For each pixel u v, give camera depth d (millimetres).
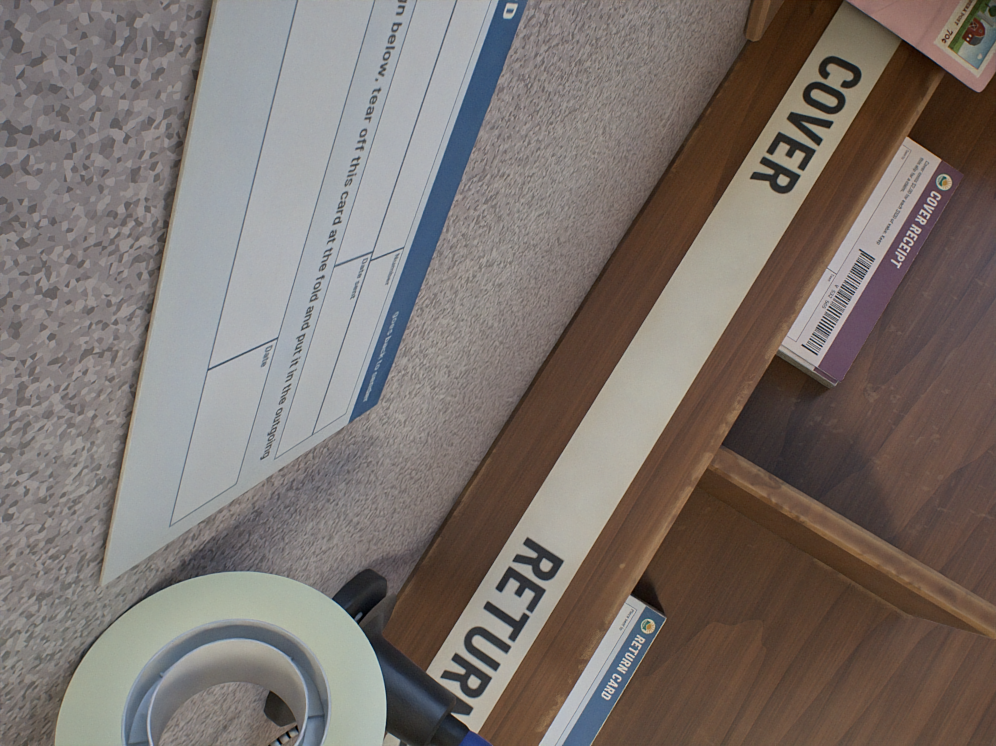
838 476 476
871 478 474
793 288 377
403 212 168
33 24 80
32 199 90
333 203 142
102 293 107
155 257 113
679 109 352
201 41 99
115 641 154
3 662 132
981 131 501
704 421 371
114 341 114
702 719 462
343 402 194
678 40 291
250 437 162
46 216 93
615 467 372
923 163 484
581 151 260
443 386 265
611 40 229
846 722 453
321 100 124
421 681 291
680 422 373
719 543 478
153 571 160
